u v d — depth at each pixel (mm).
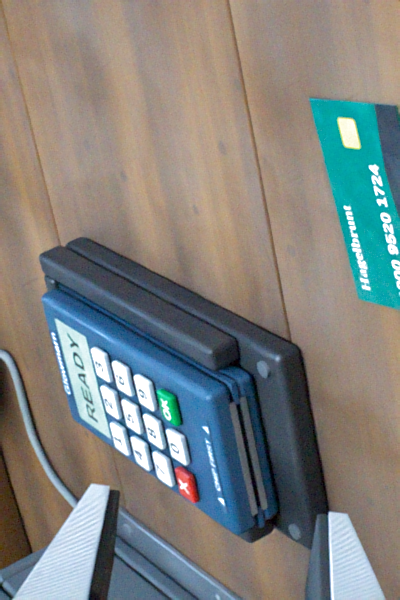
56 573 246
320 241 617
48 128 804
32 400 1008
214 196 678
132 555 933
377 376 621
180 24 642
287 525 717
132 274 762
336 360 644
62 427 978
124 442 767
